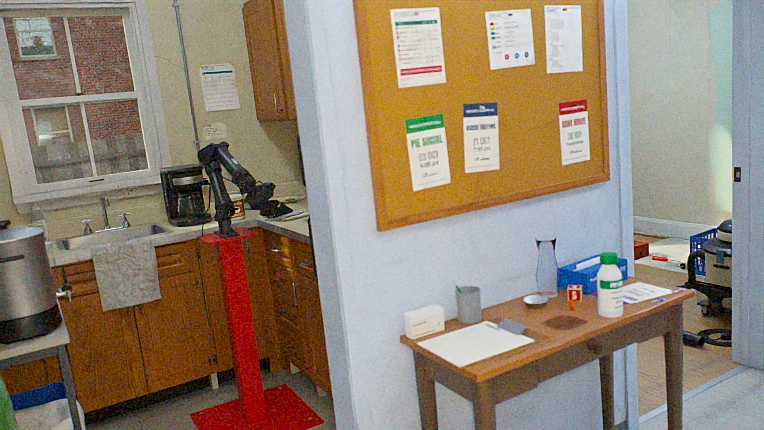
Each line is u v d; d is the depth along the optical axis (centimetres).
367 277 185.7
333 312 187.7
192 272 330.9
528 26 205.0
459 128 195.3
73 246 341.5
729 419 266.1
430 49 186.6
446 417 207.0
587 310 198.3
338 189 176.3
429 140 189.9
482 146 200.6
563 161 219.8
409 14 181.6
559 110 216.2
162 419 319.0
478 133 199.2
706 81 515.2
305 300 307.9
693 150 536.1
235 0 384.6
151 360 324.9
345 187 178.7
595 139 227.0
